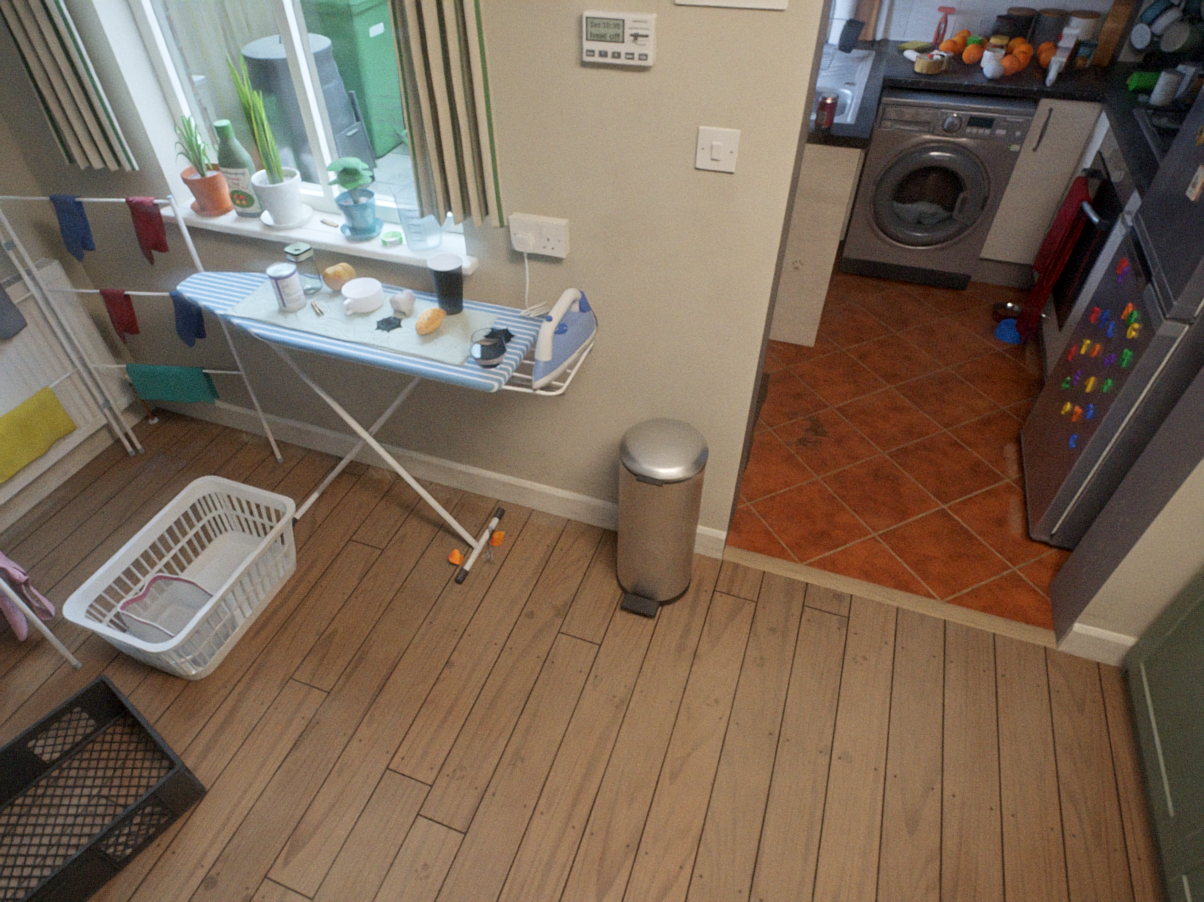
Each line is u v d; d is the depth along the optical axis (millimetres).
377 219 2092
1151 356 1849
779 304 3146
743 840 1751
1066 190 3148
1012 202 3254
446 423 2454
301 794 1862
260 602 2236
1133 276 2031
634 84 1515
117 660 2164
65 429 2534
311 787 1874
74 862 1622
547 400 2209
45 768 1910
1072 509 2223
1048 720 1947
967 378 3031
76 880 1650
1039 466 2413
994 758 1877
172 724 2011
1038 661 2075
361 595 2312
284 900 1686
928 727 1942
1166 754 1713
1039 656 2086
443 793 1853
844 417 2875
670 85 1490
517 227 1806
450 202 1767
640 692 2040
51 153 2294
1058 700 1987
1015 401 2914
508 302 2016
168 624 2243
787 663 2093
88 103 1952
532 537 2467
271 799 1855
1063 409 2296
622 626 2200
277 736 1977
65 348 2486
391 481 2684
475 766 1901
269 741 1967
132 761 1938
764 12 1347
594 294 1894
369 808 1831
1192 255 1722
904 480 2612
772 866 1708
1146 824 1751
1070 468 2146
